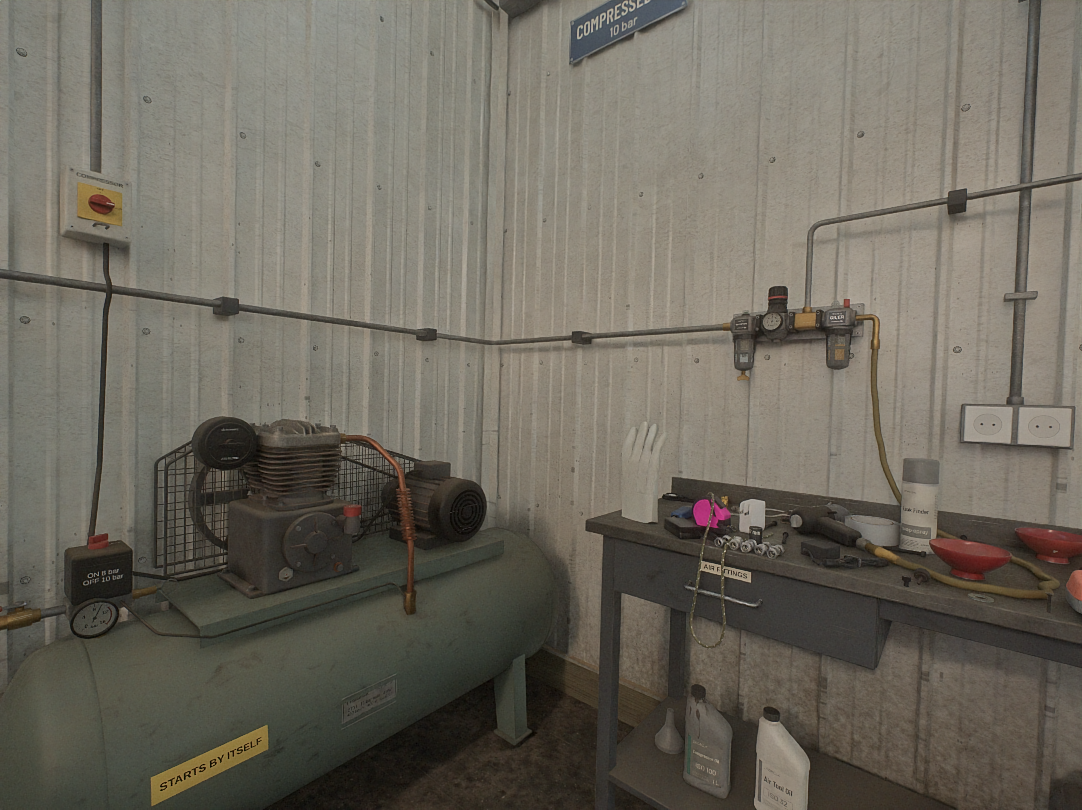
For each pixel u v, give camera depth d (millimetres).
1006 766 1216
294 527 1224
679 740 1410
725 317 1646
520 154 2221
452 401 2163
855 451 1414
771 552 1043
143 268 1334
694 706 1273
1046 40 1170
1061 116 1155
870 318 1319
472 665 1523
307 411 1665
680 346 1746
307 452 1274
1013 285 1206
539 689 2063
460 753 1681
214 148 1449
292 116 1612
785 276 1526
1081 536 1060
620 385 1899
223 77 1460
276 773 1089
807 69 1490
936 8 1298
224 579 1281
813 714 1483
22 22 1149
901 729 1348
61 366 1220
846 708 1429
